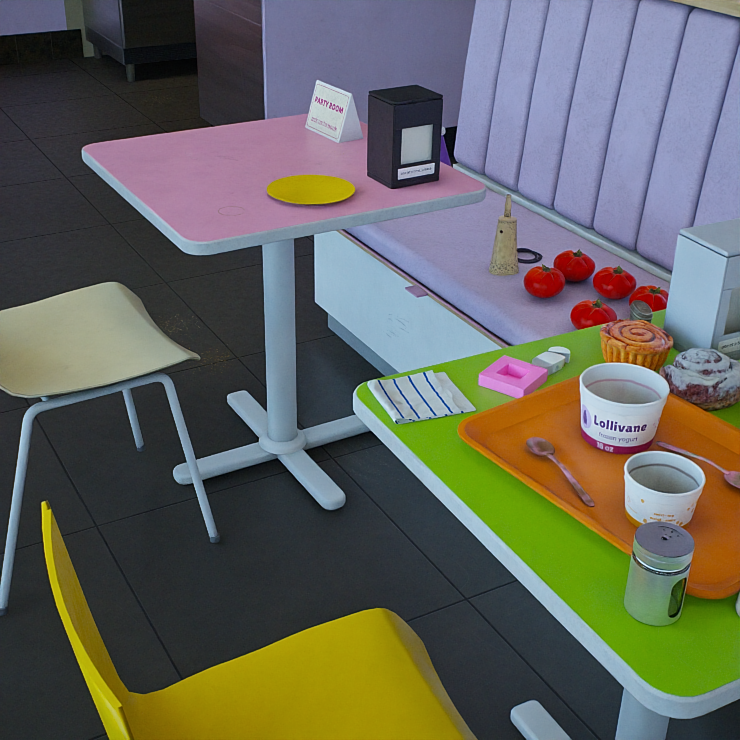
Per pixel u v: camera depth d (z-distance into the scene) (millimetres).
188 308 3481
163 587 2292
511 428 1437
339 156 2455
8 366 2202
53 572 1092
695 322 1599
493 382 1526
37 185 4479
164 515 2513
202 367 3139
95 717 1975
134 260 3814
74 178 4564
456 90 4772
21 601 2246
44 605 2236
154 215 2120
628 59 2650
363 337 3089
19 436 2799
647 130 2617
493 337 2460
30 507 2531
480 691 2047
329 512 2535
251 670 1456
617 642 1090
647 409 1349
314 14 4294
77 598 1246
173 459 2718
